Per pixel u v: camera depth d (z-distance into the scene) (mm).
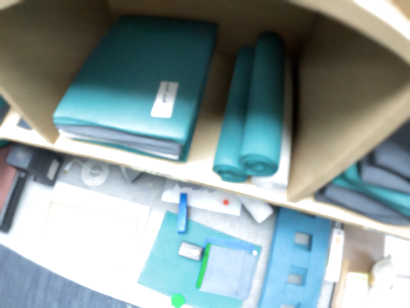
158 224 861
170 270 808
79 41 362
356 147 181
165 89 328
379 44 129
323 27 269
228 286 772
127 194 898
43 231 842
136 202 887
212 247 808
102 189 906
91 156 401
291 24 345
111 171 928
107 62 355
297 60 419
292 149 381
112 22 438
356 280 818
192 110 317
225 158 326
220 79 442
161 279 799
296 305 745
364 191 287
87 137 371
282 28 362
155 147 336
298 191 314
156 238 844
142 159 389
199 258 764
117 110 320
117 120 314
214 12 376
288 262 765
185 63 347
